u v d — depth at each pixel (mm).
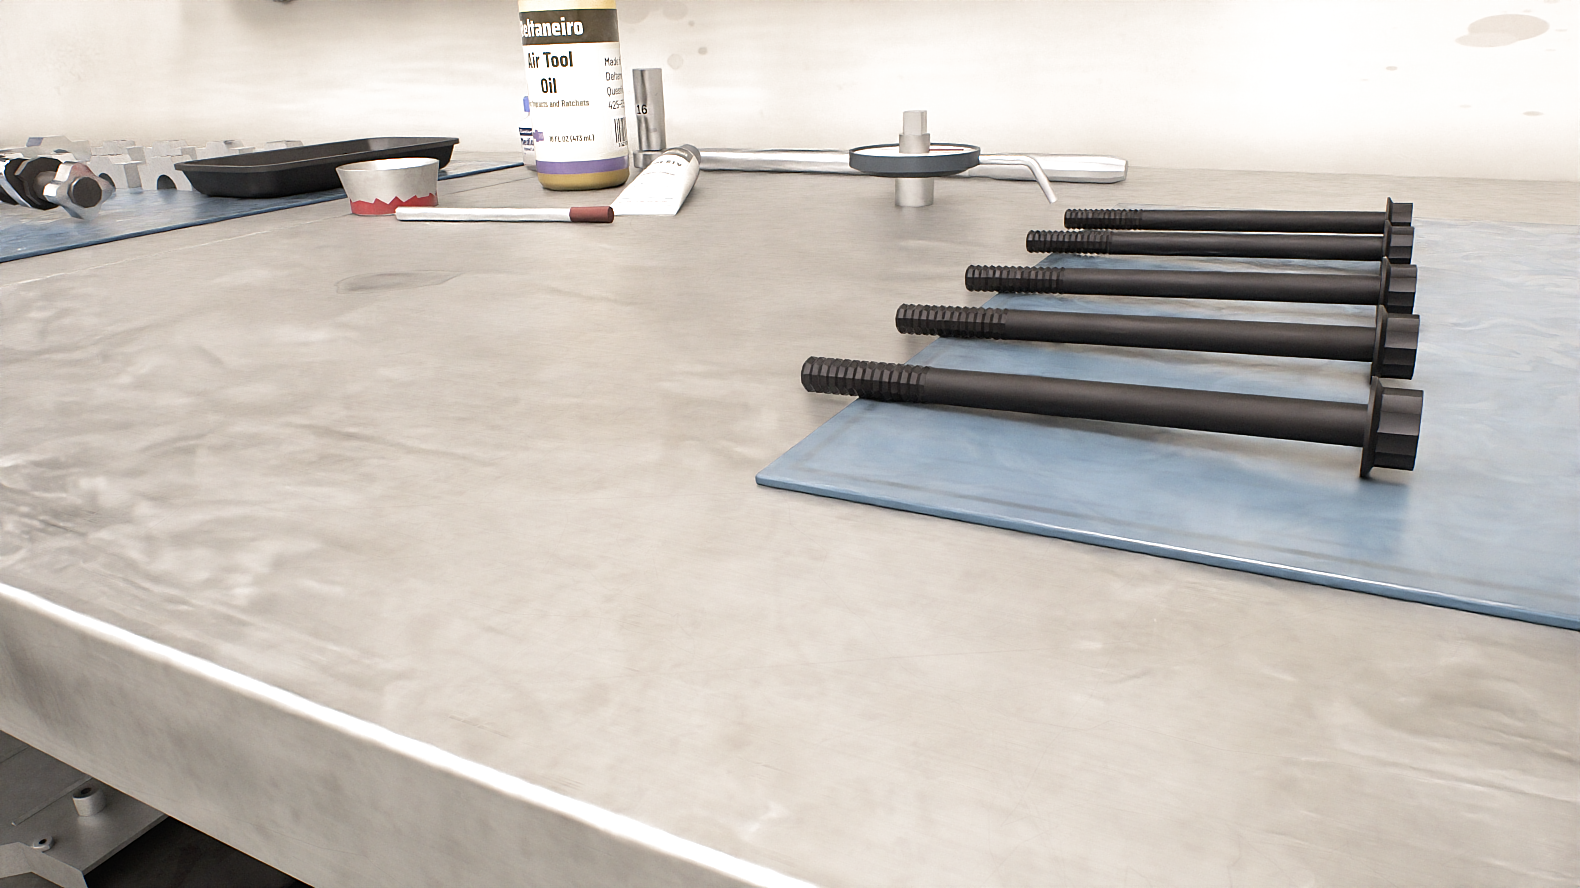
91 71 1330
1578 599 183
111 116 1342
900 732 160
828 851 137
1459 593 186
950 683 172
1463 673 169
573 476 259
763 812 145
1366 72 700
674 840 141
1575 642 176
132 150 1026
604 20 721
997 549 215
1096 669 174
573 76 721
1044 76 798
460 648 186
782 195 699
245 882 904
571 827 147
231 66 1206
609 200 705
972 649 181
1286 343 300
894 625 189
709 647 184
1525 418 266
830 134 895
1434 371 304
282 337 395
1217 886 129
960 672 175
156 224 664
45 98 1396
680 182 674
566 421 297
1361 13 690
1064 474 243
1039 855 135
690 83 939
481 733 163
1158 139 776
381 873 177
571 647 186
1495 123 676
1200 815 141
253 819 193
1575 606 181
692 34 922
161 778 205
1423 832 136
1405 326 284
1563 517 213
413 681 177
